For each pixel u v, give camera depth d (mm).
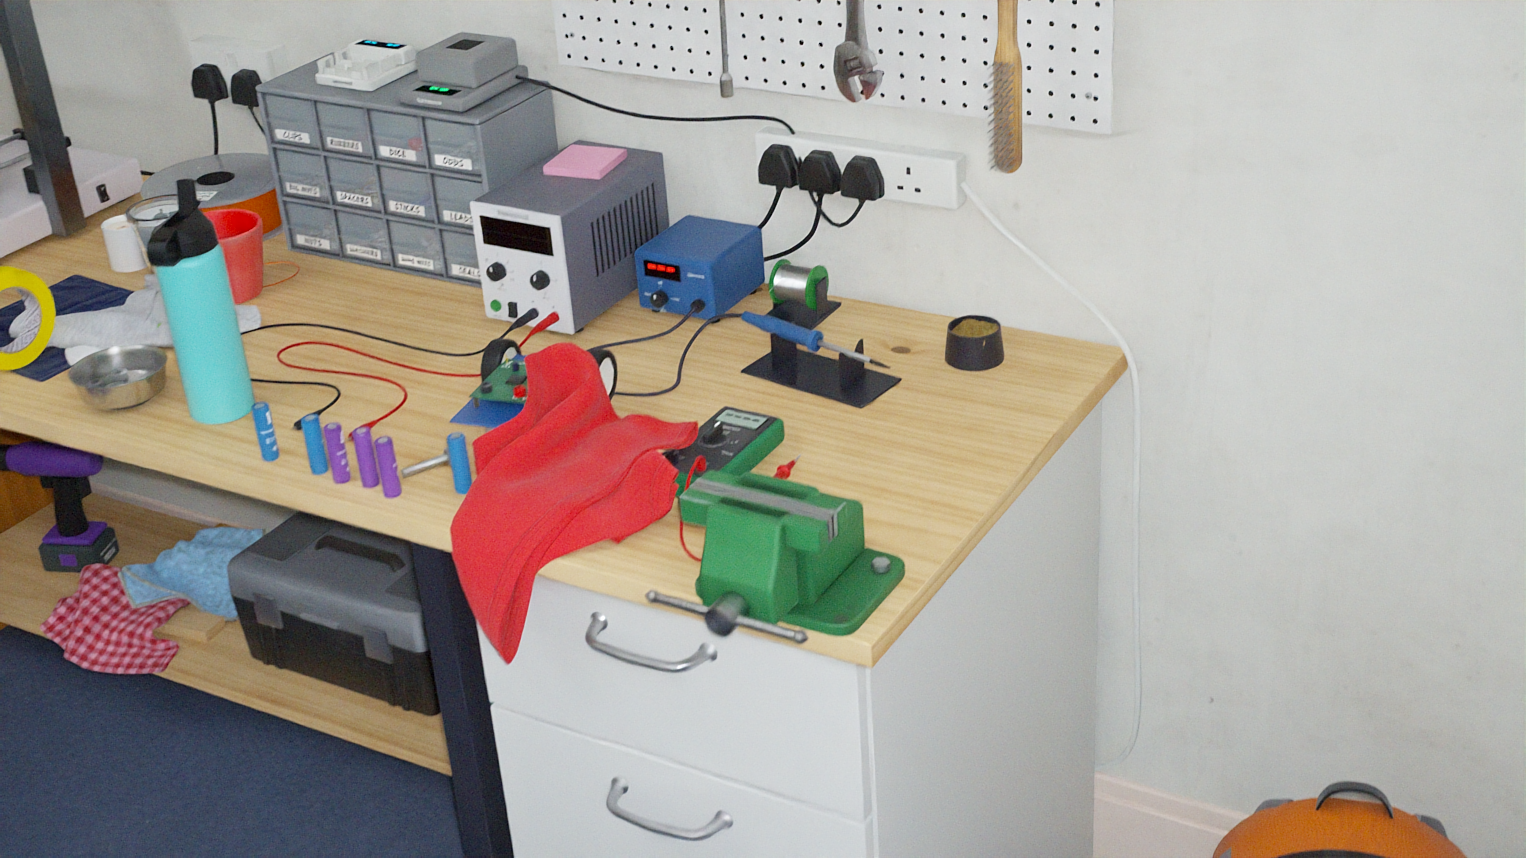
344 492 2029
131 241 2566
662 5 2289
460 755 2175
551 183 2329
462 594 2083
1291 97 1999
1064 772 2401
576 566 1877
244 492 2089
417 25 2550
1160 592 2360
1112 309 2216
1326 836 2024
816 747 1866
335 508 2023
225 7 2713
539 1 2431
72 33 2897
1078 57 2051
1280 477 2205
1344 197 2018
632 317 2360
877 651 1743
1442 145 1943
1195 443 2241
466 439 2113
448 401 2195
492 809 2214
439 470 2057
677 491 1966
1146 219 2144
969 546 1891
